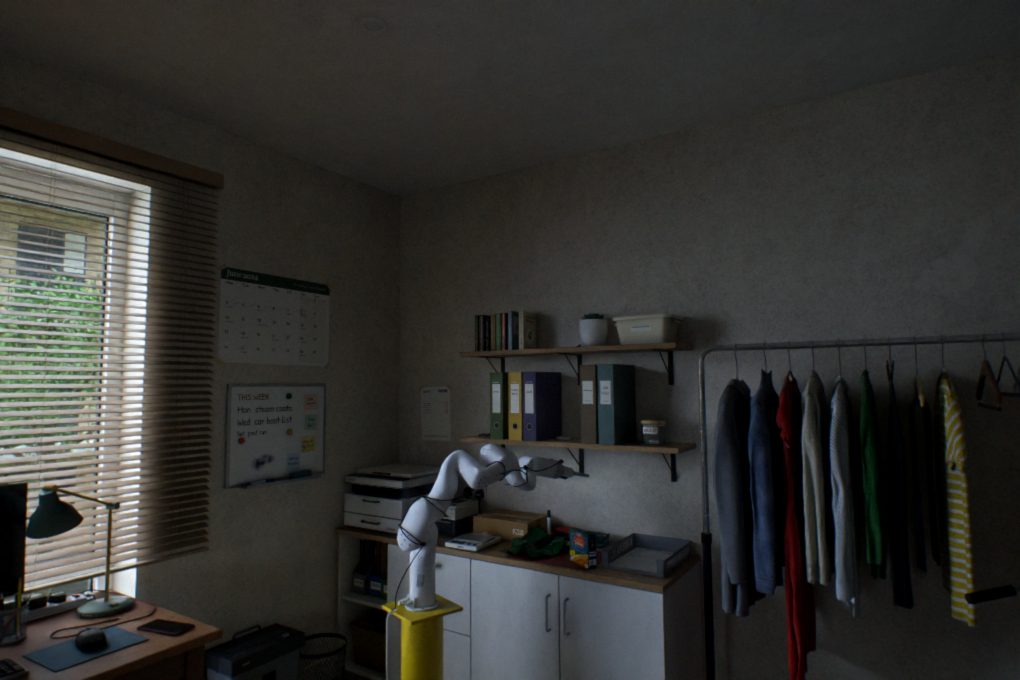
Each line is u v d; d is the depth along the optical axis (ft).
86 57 6.797
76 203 7.641
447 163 10.117
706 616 7.326
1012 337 5.993
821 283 7.748
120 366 7.981
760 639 7.886
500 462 7.303
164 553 7.803
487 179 10.741
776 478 7.303
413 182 11.045
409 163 10.103
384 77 7.288
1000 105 6.866
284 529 9.314
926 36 6.513
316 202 10.130
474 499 10.480
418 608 7.186
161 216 7.974
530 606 7.940
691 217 8.713
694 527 8.429
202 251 8.423
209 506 8.334
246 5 5.895
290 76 7.247
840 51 6.795
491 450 7.501
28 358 6.603
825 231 7.759
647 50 6.744
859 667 7.277
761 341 8.098
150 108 7.921
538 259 10.068
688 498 8.497
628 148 9.309
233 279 8.794
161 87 7.488
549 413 9.311
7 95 6.639
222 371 8.587
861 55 6.881
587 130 8.849
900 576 5.785
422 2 5.870
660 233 8.950
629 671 7.167
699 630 8.123
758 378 8.091
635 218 9.178
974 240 6.921
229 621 8.498
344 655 9.260
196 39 6.463
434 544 7.378
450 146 9.401
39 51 6.669
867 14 6.116
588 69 7.140
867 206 7.521
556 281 9.857
